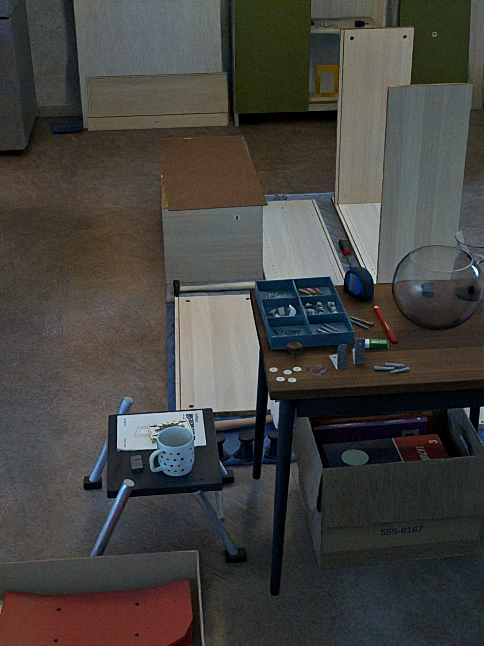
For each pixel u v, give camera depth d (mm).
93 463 2705
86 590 2265
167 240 3552
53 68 5298
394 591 2274
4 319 3420
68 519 2504
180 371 3077
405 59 3951
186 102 5211
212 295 3547
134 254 3867
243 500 2562
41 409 2936
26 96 4969
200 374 3051
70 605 2203
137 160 4795
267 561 2364
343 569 2338
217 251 3590
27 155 4874
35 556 2387
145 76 5148
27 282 3665
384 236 3426
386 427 2479
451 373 2048
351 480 2218
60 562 2220
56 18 5177
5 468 2690
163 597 2209
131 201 4341
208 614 2218
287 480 2132
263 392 2483
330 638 2153
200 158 3931
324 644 2139
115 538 2440
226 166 3849
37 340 3292
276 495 2150
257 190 3628
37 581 2240
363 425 2470
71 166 4732
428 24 5249
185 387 2988
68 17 5180
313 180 4539
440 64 5320
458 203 3391
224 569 2342
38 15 5162
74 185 4516
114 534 2453
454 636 2154
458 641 2142
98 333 3328
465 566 2342
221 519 2311
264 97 5136
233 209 3517
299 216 4116
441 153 3299
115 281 3665
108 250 3902
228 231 3556
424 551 2353
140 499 2569
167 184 3689
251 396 2941
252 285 3573
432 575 2317
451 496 2261
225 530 2326
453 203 3389
